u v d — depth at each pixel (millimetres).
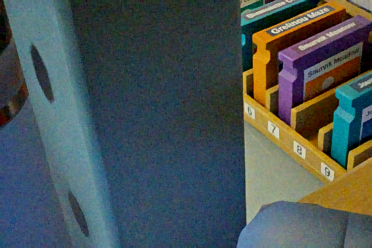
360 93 453
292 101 516
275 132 535
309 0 566
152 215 133
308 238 70
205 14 114
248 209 489
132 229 132
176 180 132
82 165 125
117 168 121
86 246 156
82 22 101
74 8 99
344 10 549
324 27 545
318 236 70
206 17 115
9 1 123
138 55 110
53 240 317
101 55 106
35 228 301
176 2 109
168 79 117
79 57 104
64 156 136
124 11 104
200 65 120
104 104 112
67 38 102
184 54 116
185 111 124
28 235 299
